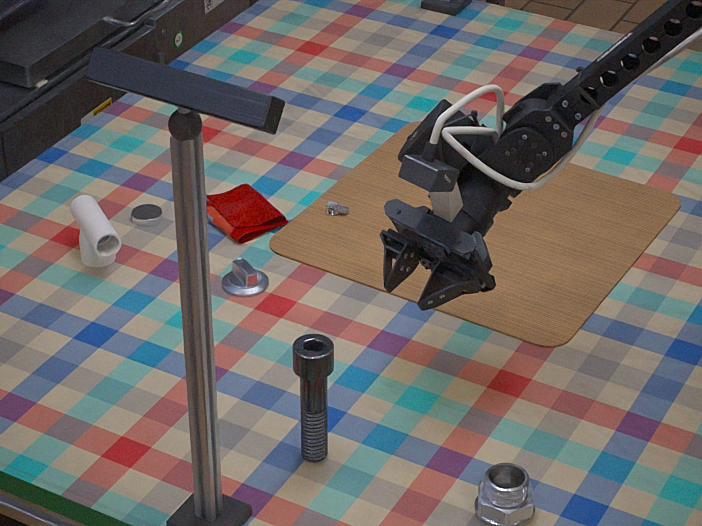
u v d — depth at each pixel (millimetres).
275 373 1728
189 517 1525
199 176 1320
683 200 2021
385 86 2270
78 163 2092
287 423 1659
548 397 1696
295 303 1835
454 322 1805
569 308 1824
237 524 1523
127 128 2168
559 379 1721
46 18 2516
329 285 1865
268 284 1860
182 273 1369
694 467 1604
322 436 1593
